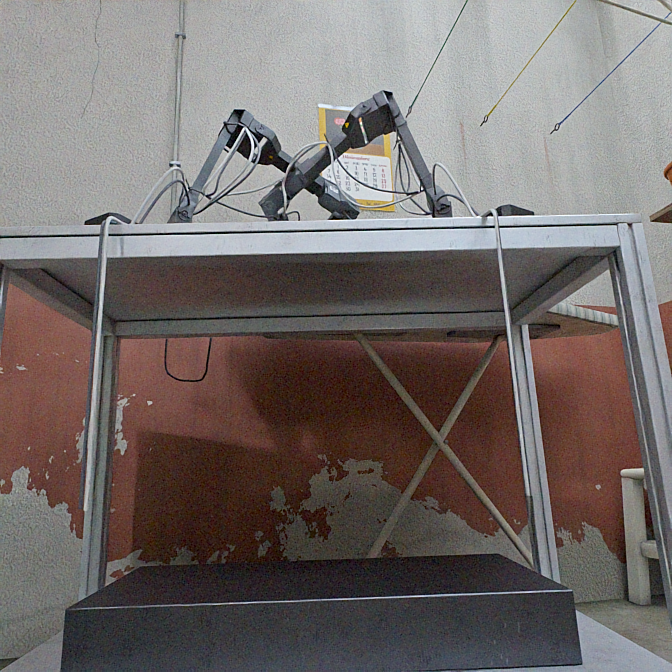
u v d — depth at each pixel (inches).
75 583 49.79
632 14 76.30
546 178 73.57
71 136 60.48
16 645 47.63
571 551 61.01
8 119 59.40
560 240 29.76
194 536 52.95
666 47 70.22
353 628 27.74
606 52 81.48
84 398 53.93
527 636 27.80
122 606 27.84
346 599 28.08
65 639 27.34
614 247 29.91
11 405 52.34
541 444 44.07
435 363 63.16
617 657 28.46
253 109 66.40
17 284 32.66
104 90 62.74
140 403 54.96
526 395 45.34
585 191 74.47
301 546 54.89
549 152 74.82
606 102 79.50
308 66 69.74
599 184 75.32
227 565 38.65
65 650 27.22
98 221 32.41
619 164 77.04
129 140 61.87
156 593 30.55
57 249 29.05
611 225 30.09
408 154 42.41
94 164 60.25
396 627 27.79
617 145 77.86
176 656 27.25
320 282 38.11
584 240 29.78
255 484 55.41
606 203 74.74
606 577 61.13
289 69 68.99
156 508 52.84
